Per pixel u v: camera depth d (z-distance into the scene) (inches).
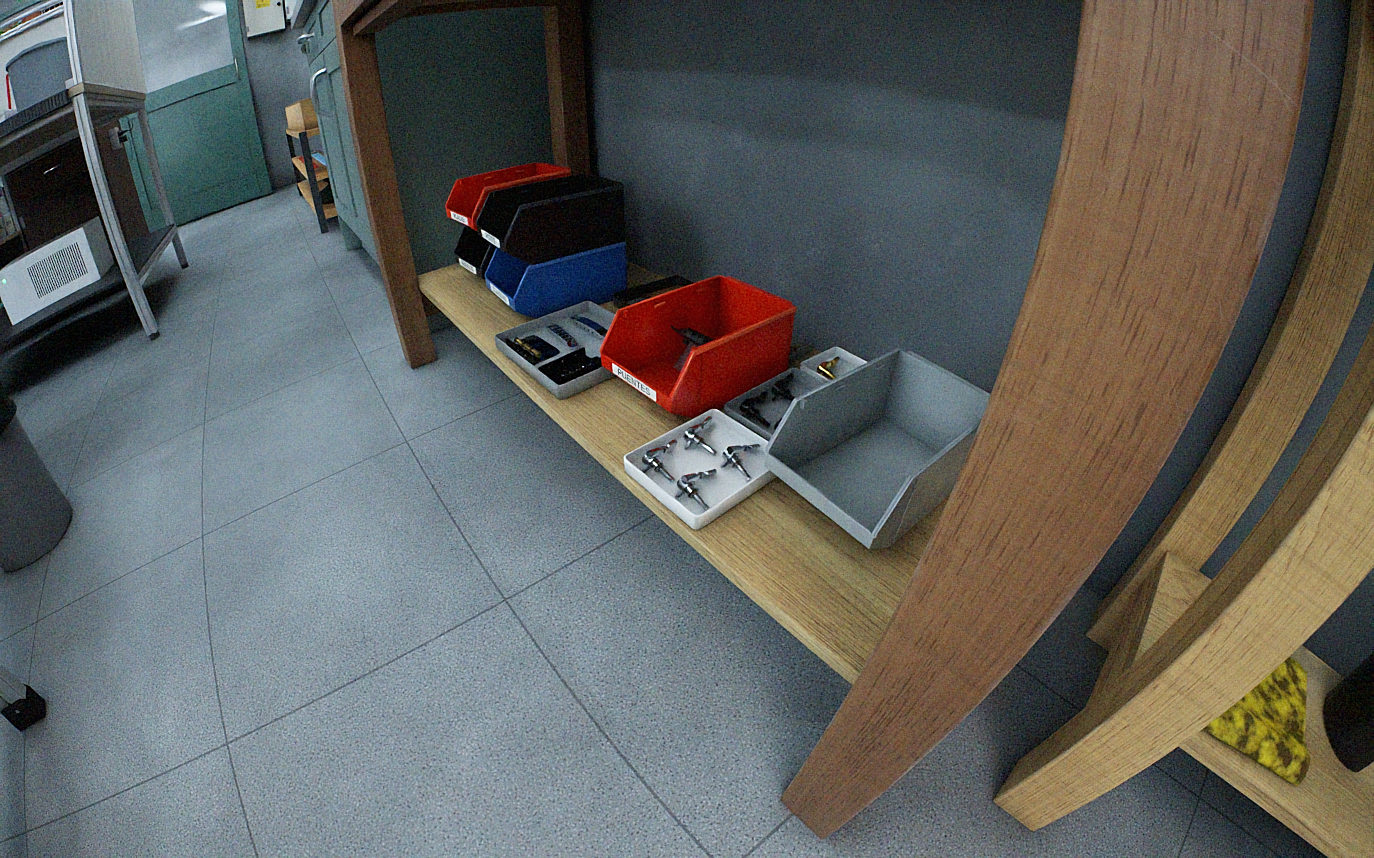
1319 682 9.68
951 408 20.60
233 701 18.81
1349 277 7.93
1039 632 6.51
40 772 12.14
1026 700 19.12
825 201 28.72
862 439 22.77
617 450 22.95
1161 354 4.16
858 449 22.24
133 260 53.64
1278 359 11.09
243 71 104.74
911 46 20.55
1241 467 13.22
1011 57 17.26
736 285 27.57
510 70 39.97
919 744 9.58
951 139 21.38
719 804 17.15
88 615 20.65
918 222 24.75
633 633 23.50
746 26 27.01
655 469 21.22
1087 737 11.70
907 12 19.76
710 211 36.37
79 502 28.24
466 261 36.79
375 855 14.62
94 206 61.75
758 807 16.97
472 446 34.34
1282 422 11.43
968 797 16.17
